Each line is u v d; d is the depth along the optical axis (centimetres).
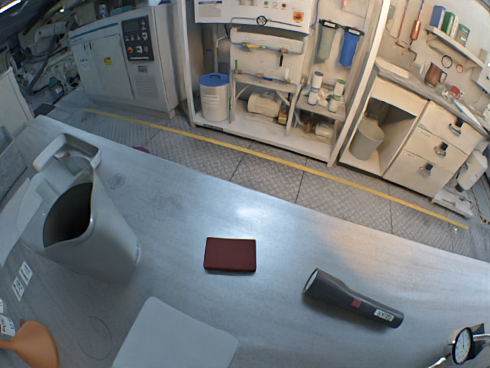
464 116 77.4
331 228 30.1
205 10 114.1
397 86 96.0
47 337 12.9
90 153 38.2
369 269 25.4
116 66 159.6
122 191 32.7
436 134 100.0
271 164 161.7
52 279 20.1
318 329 20.3
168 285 23.5
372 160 158.7
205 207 31.8
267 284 24.5
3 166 26.0
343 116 129.1
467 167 116.4
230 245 26.5
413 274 24.0
